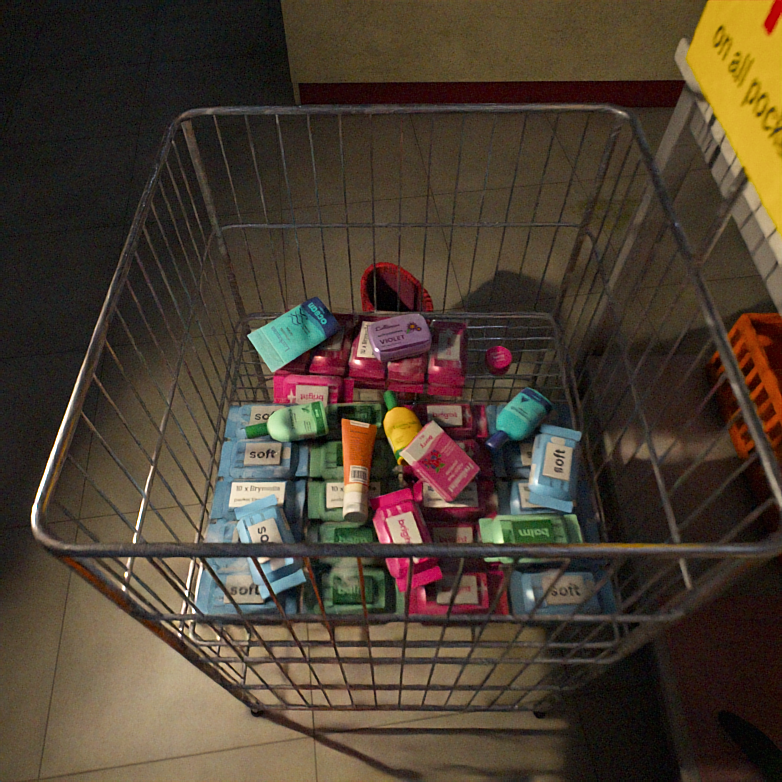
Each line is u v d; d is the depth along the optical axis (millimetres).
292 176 1862
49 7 2507
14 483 1288
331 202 1791
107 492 1274
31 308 1568
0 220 1762
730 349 473
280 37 2346
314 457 746
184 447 1332
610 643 660
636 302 1557
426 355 830
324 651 1093
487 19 1812
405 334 812
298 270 1634
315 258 1660
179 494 1269
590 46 1874
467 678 1066
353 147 1942
